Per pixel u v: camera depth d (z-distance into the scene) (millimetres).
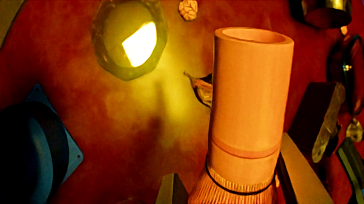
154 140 335
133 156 330
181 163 344
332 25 342
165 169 340
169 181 98
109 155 322
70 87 309
